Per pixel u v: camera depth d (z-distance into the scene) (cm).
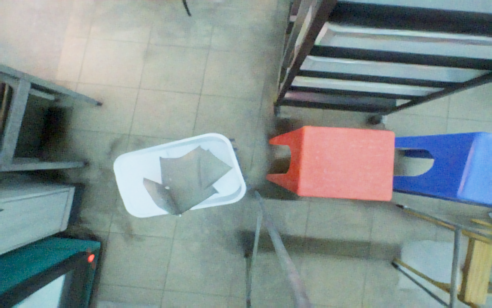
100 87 86.5
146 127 85.3
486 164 38.8
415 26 30.8
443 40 34.5
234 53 87.7
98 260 81.5
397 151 84.9
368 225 82.7
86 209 82.9
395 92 59.4
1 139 54.7
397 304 80.6
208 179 29.7
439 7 28.2
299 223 82.7
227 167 31.9
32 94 75.1
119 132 85.1
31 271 57.5
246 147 84.8
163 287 80.9
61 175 83.8
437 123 85.8
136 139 85.0
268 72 87.1
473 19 28.4
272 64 87.4
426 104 86.3
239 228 82.5
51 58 87.3
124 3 89.1
